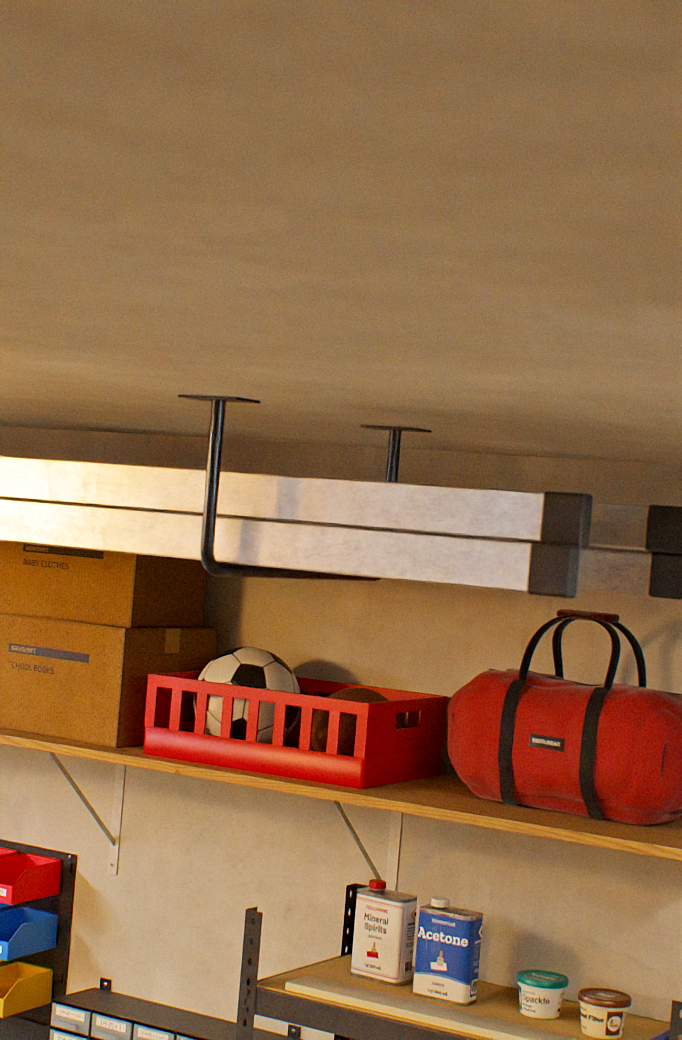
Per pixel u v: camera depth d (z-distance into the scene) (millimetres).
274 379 2216
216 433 2643
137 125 796
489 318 1406
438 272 1177
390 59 648
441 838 3825
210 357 1972
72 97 751
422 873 3845
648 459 3486
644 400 2078
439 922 3563
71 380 2542
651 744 3267
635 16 571
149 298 1458
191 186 936
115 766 4263
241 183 916
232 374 2190
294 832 4008
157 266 1259
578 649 3687
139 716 3878
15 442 4456
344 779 3534
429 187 886
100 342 1897
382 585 3922
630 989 3601
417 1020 3405
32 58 690
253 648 3828
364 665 3936
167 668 3944
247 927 3570
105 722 3841
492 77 662
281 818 4027
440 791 3574
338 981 3649
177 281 1334
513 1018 3477
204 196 963
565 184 851
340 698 3651
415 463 3893
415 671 3873
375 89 695
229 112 755
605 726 3297
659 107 687
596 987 3638
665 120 707
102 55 676
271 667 3781
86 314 1623
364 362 1880
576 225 959
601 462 3678
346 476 3978
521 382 1969
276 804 4035
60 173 929
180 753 3716
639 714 3282
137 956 4208
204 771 3624
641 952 3593
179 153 851
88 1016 4172
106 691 3843
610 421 2484
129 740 3856
